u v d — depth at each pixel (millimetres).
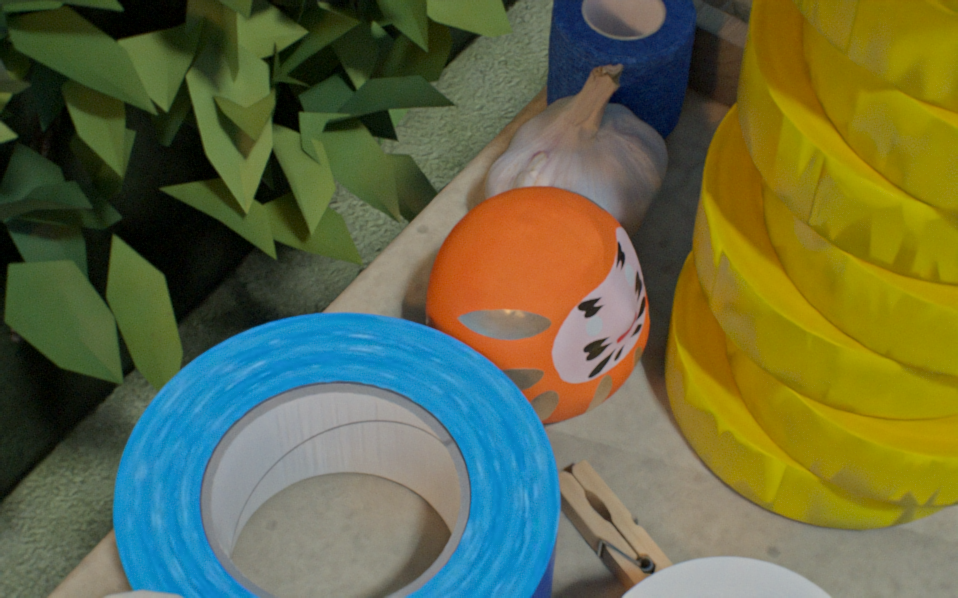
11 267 764
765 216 492
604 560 530
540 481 491
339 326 521
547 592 497
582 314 514
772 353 491
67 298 760
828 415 492
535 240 510
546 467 494
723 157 509
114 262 780
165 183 1102
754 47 453
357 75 840
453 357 516
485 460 495
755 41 454
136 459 493
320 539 536
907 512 531
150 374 791
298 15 791
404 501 545
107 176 793
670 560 534
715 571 445
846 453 497
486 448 497
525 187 534
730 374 536
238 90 741
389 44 914
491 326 513
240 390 507
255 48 762
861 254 447
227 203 758
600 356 526
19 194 790
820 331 472
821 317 475
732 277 488
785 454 519
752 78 455
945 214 423
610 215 534
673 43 592
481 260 513
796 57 451
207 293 1239
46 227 789
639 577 518
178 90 771
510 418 503
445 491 521
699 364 538
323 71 879
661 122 619
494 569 474
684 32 595
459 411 505
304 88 880
